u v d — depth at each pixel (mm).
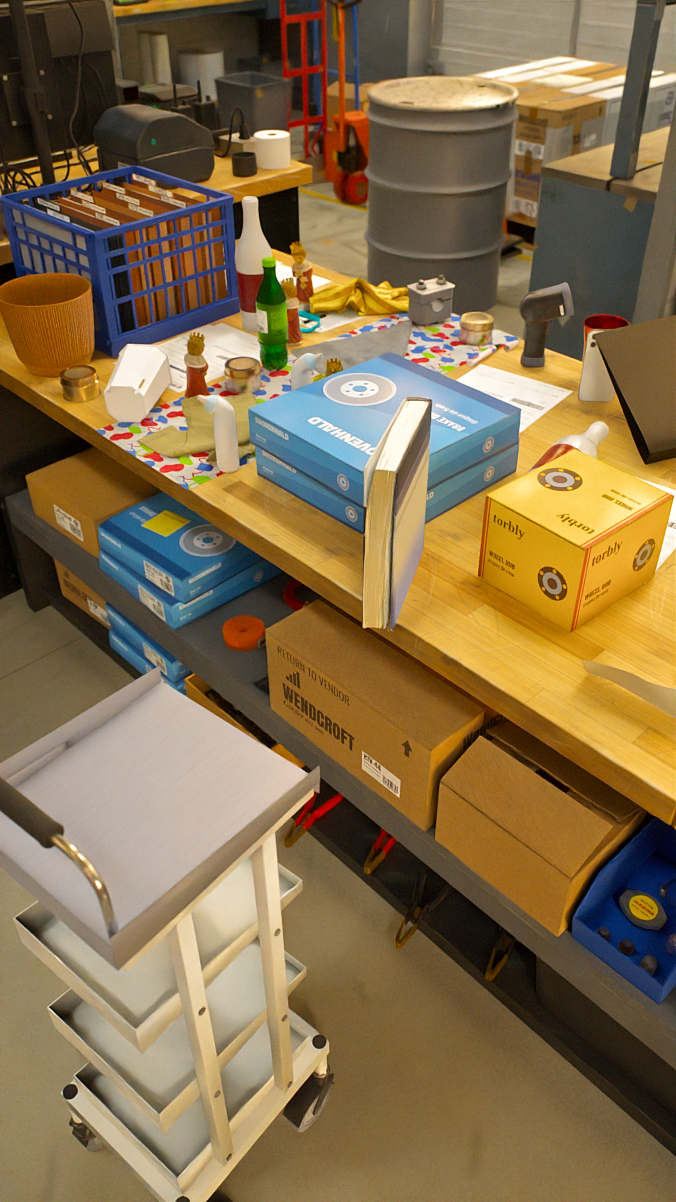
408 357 2048
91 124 2544
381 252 4173
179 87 2889
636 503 1323
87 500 2191
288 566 1505
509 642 1315
